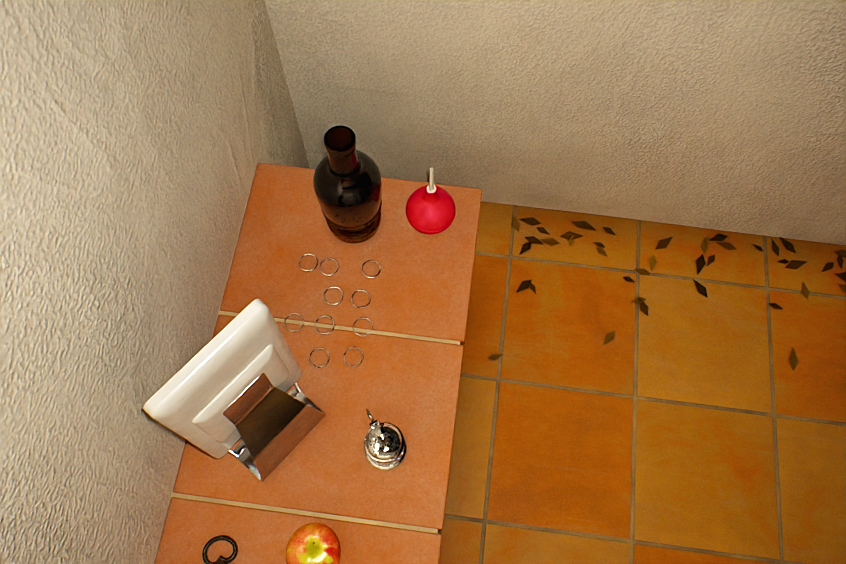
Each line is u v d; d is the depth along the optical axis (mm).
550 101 1506
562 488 1637
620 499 1629
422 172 1822
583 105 1505
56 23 706
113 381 926
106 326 888
